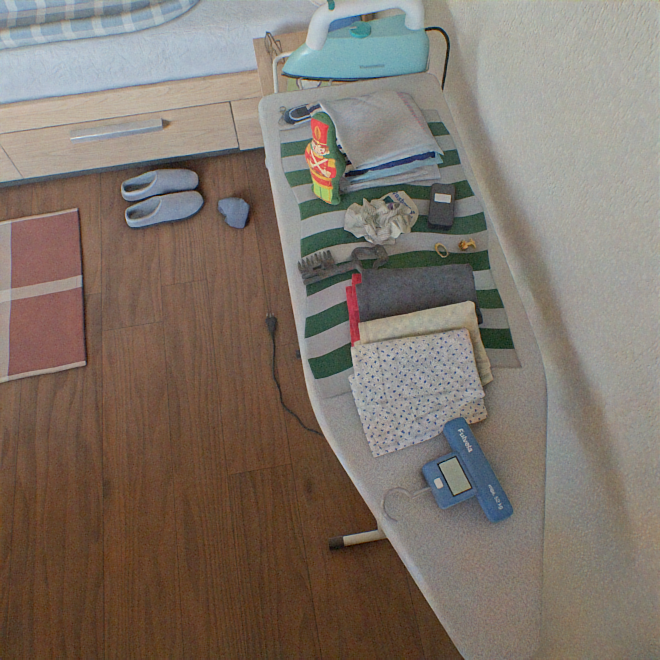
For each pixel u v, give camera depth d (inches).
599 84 28.69
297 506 64.47
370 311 34.37
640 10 24.93
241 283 77.41
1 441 68.42
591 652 40.52
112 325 74.98
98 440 68.25
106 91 73.81
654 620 31.83
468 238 38.00
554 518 43.03
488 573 29.08
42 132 76.95
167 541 63.10
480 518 30.25
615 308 30.56
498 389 33.38
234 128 81.99
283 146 41.83
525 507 30.45
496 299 35.93
